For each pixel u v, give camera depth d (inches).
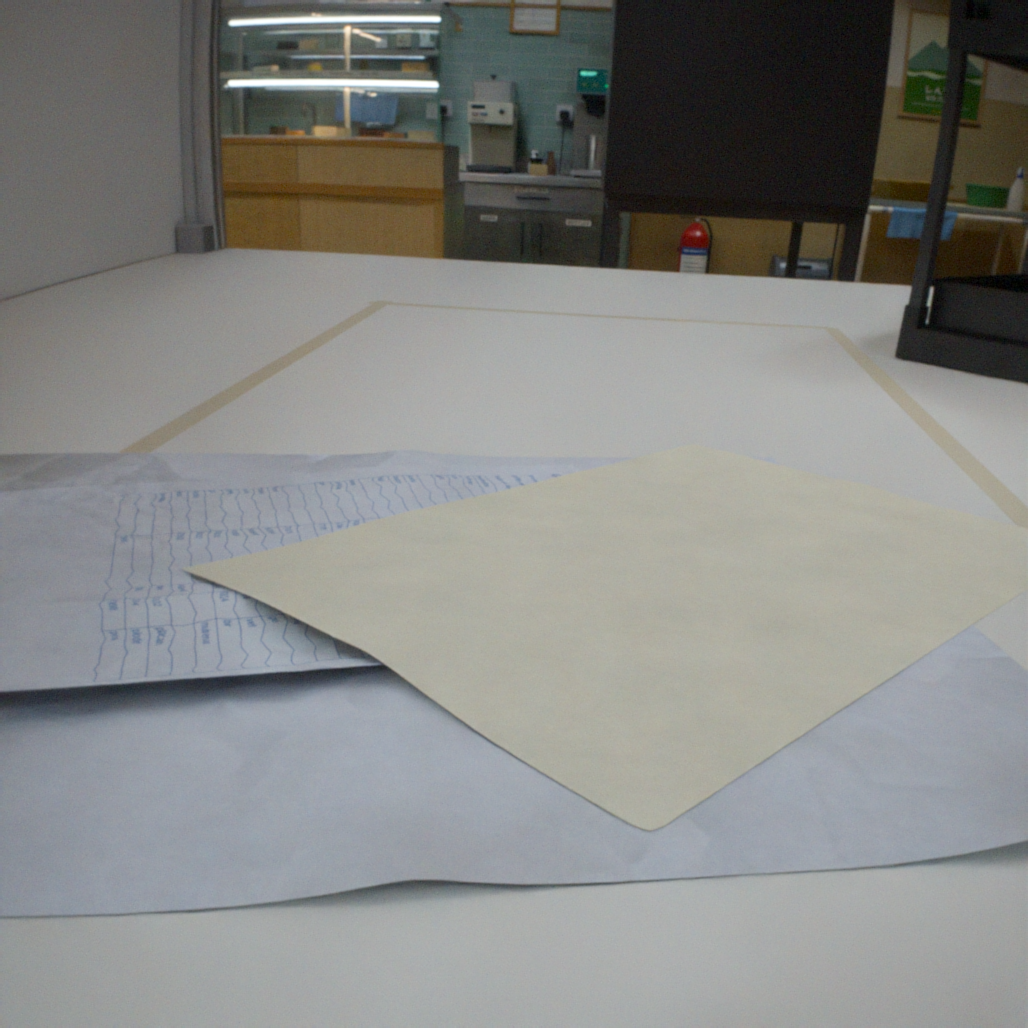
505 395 25.27
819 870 8.91
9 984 7.17
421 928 8.00
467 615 12.57
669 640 12.65
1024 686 12.25
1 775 9.51
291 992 7.34
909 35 201.91
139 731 10.35
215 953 7.65
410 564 14.26
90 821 8.97
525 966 7.69
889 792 10.03
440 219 138.16
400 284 43.16
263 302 36.75
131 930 7.81
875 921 8.35
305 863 8.53
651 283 48.13
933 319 32.13
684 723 10.96
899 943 8.13
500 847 8.82
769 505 18.10
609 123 126.38
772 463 20.65
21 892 8.06
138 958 7.54
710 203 130.79
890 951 8.04
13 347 27.95
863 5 118.52
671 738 10.68
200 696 11.05
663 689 11.58
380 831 8.83
